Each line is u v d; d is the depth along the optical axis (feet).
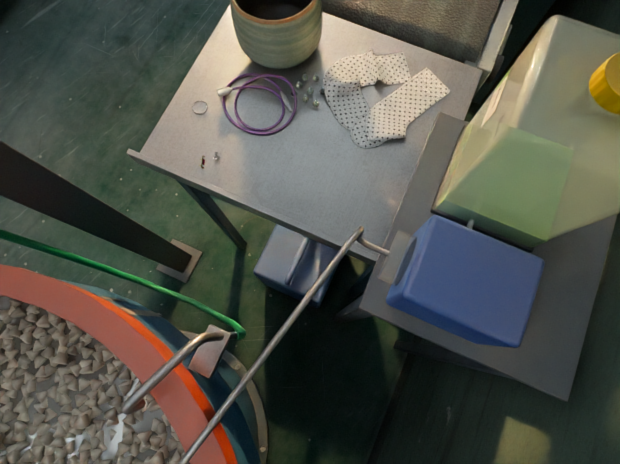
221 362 4.593
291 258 4.109
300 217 2.306
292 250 4.131
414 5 2.670
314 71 2.558
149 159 2.286
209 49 2.607
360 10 2.670
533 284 1.435
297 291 4.026
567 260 1.836
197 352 2.057
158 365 1.824
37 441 2.111
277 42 2.244
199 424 1.759
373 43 2.610
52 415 2.145
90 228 3.004
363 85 2.509
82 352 2.226
